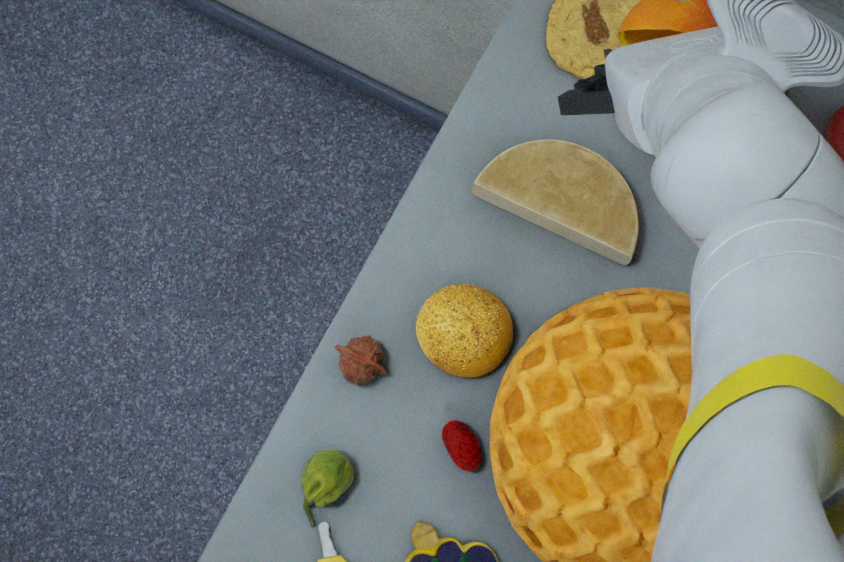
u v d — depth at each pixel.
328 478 0.897
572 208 0.945
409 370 0.951
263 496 0.933
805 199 0.487
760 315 0.372
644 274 0.960
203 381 1.839
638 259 0.963
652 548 0.774
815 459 0.300
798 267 0.393
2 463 1.825
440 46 1.615
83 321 1.871
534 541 0.827
